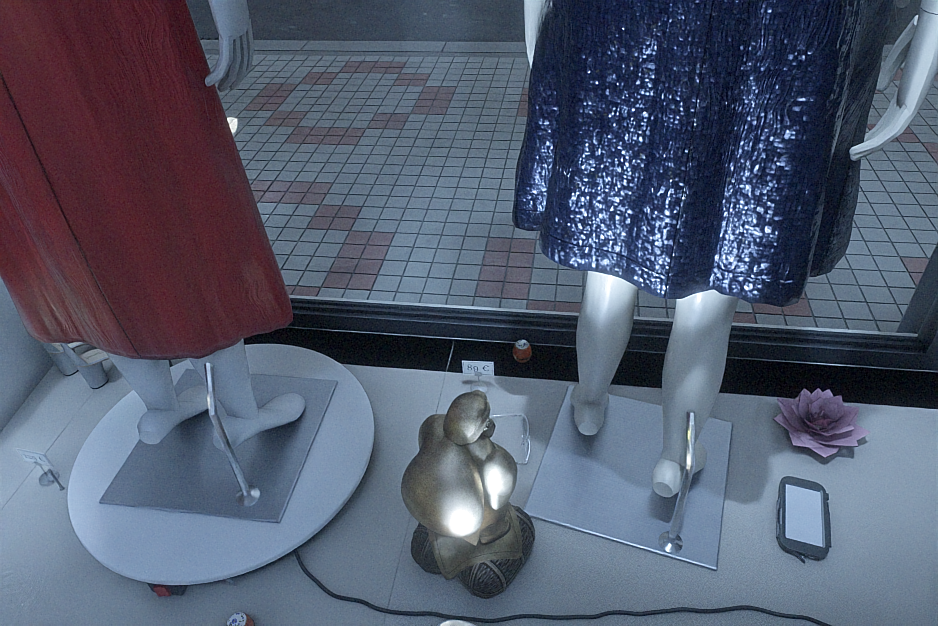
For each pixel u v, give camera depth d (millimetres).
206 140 904
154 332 1051
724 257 884
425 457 1031
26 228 961
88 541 1237
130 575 1185
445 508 1009
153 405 1271
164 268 975
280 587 1233
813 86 718
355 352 1703
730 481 1366
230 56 860
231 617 1132
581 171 885
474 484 1015
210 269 1018
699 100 747
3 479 1446
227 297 1058
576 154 875
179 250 972
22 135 833
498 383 1600
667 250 871
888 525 1277
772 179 788
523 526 1207
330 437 1400
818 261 945
